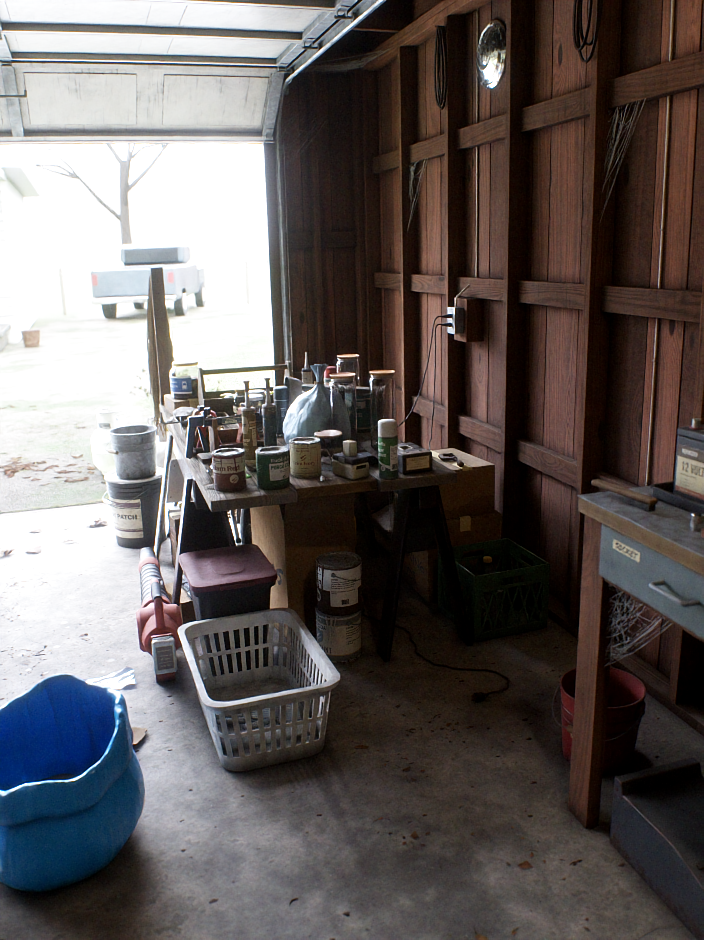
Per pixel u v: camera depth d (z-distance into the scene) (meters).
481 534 3.568
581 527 3.118
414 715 2.718
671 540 1.674
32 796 1.884
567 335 3.222
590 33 2.853
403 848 2.105
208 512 3.297
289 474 2.942
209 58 4.136
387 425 2.794
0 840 1.919
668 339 2.652
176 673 3.030
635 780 2.033
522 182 3.360
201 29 3.609
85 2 3.138
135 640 3.298
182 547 3.187
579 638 2.093
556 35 3.056
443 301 4.311
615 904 1.893
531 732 2.601
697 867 1.790
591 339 2.936
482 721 2.671
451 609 3.368
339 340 5.317
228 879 2.011
